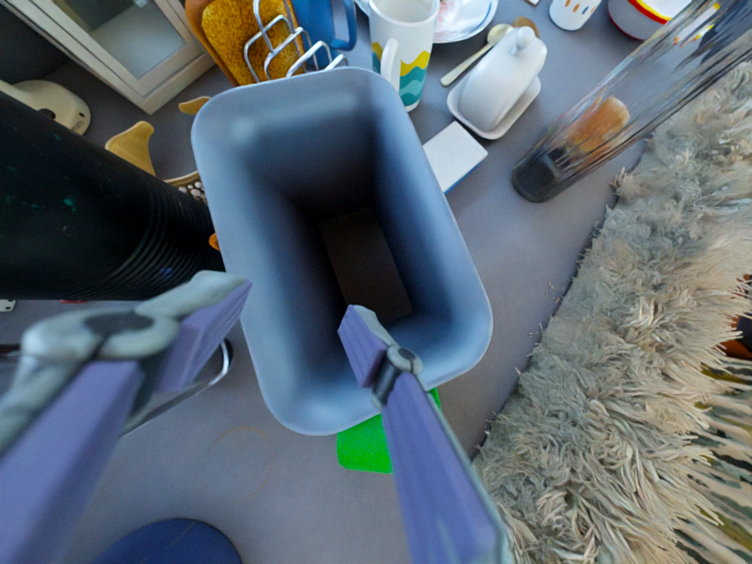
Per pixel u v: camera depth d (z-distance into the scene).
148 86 0.234
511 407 0.233
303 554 0.192
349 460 0.164
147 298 0.138
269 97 0.117
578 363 0.215
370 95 0.128
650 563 0.152
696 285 0.200
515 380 0.240
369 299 0.234
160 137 0.246
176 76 0.247
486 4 0.313
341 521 0.199
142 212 0.108
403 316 0.234
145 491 0.188
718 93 0.311
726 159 0.249
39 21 0.167
